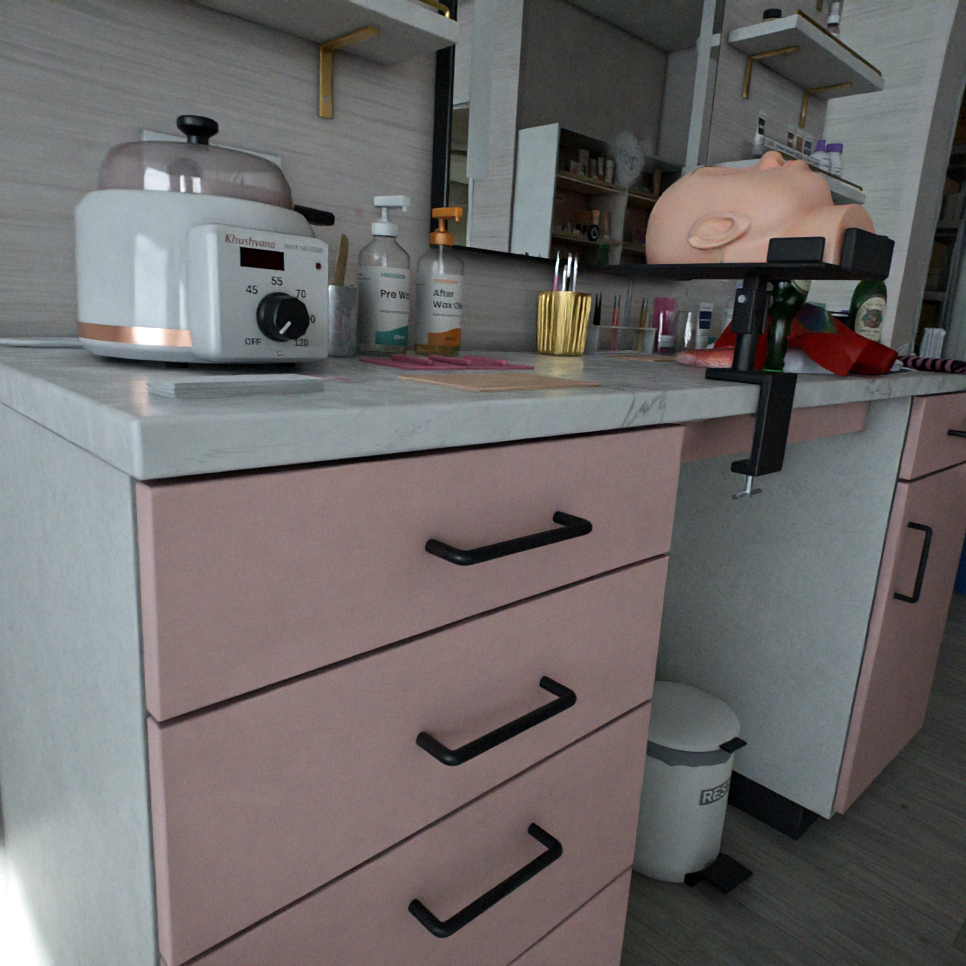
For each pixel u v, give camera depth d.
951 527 1.432
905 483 1.179
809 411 1.041
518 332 1.163
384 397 0.459
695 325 1.522
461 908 0.577
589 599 0.614
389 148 0.932
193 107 0.761
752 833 1.405
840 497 1.252
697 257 0.723
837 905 1.239
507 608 0.544
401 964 0.541
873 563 1.226
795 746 1.364
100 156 0.712
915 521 1.245
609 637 0.648
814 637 1.314
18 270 0.685
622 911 0.777
